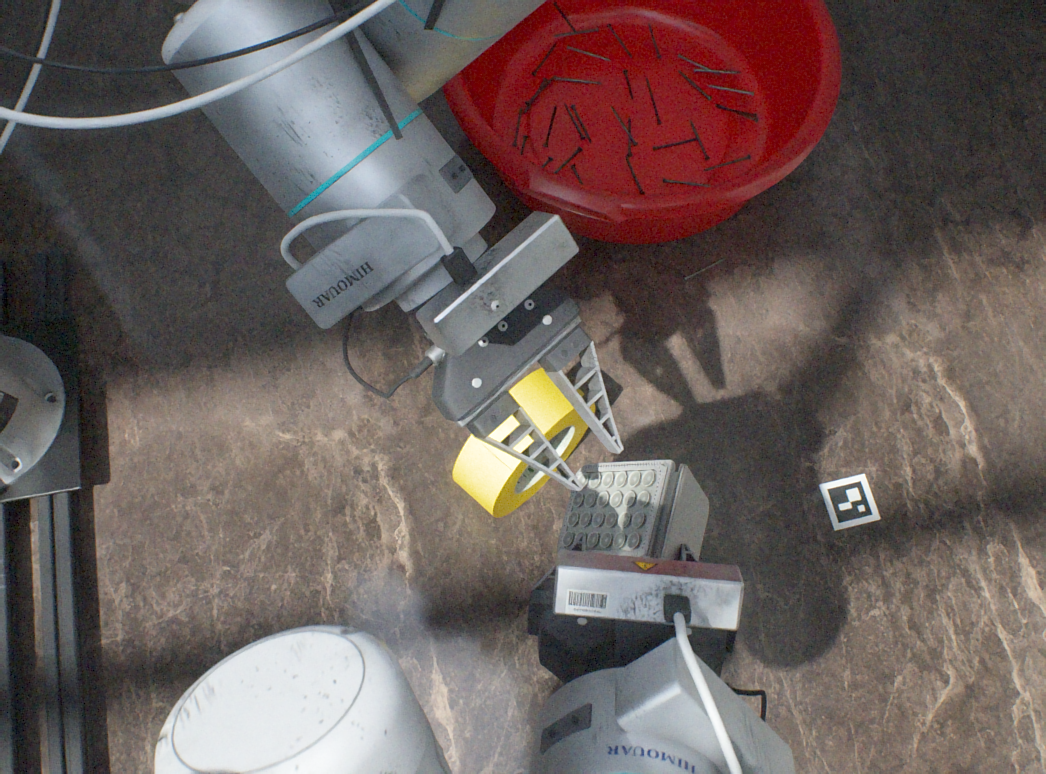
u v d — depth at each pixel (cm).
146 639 102.3
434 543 105.8
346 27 53.4
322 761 38.1
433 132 64.9
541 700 100.1
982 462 108.3
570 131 123.1
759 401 111.0
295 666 42.9
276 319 114.9
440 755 43.6
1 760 95.1
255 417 110.8
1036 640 101.5
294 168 62.2
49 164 122.6
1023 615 102.5
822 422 110.1
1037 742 97.9
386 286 62.4
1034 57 127.5
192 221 119.5
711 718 50.1
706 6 125.8
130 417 110.9
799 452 108.9
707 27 127.5
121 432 110.3
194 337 114.2
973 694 99.7
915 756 97.7
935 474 107.9
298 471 108.6
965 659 101.0
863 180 120.9
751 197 116.5
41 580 101.4
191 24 59.8
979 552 104.9
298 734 39.3
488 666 101.3
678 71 125.9
